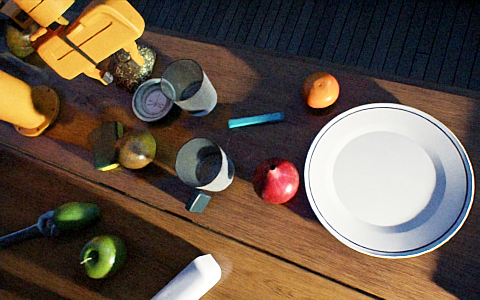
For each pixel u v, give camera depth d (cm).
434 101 53.1
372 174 50.8
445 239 45.3
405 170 49.8
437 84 56.3
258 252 53.7
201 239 56.7
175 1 166.3
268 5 151.6
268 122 58.9
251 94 61.6
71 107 71.7
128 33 51.0
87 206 60.0
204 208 58.0
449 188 47.3
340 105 56.8
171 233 58.3
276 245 53.3
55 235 62.7
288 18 147.1
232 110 61.7
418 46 129.1
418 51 128.5
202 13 159.9
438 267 46.9
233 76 63.6
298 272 51.4
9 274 64.9
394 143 51.2
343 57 135.7
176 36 73.2
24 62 79.0
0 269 65.8
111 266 53.3
